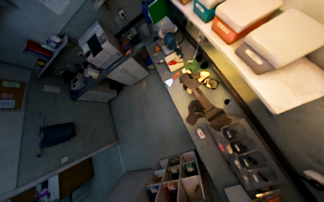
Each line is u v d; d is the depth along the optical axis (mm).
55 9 870
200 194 847
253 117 598
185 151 1550
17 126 940
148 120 1931
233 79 630
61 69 1509
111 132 2102
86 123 1676
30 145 961
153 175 1287
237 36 295
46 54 1080
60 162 1113
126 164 1941
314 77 231
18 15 792
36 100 1184
